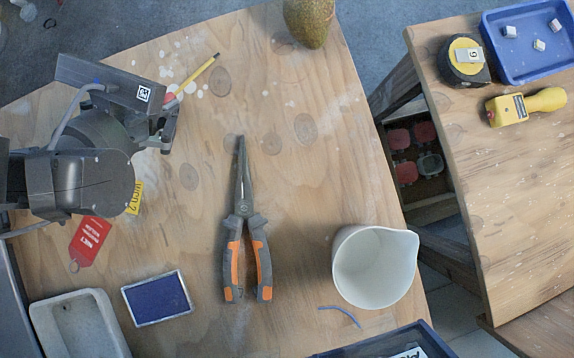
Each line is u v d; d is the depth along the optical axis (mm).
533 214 415
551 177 417
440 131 434
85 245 419
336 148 424
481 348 402
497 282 410
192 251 418
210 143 426
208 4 1327
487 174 419
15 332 372
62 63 270
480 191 418
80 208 199
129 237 420
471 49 386
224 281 394
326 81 429
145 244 420
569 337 314
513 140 421
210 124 427
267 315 413
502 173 419
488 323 422
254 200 421
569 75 426
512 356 355
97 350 409
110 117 292
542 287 408
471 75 389
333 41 432
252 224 397
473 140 422
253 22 435
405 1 1318
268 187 422
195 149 426
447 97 426
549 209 415
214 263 417
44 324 395
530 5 405
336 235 399
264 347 410
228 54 433
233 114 428
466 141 422
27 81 1322
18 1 1281
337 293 413
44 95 434
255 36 433
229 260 394
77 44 1328
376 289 356
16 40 1337
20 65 1328
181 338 412
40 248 421
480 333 438
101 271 418
